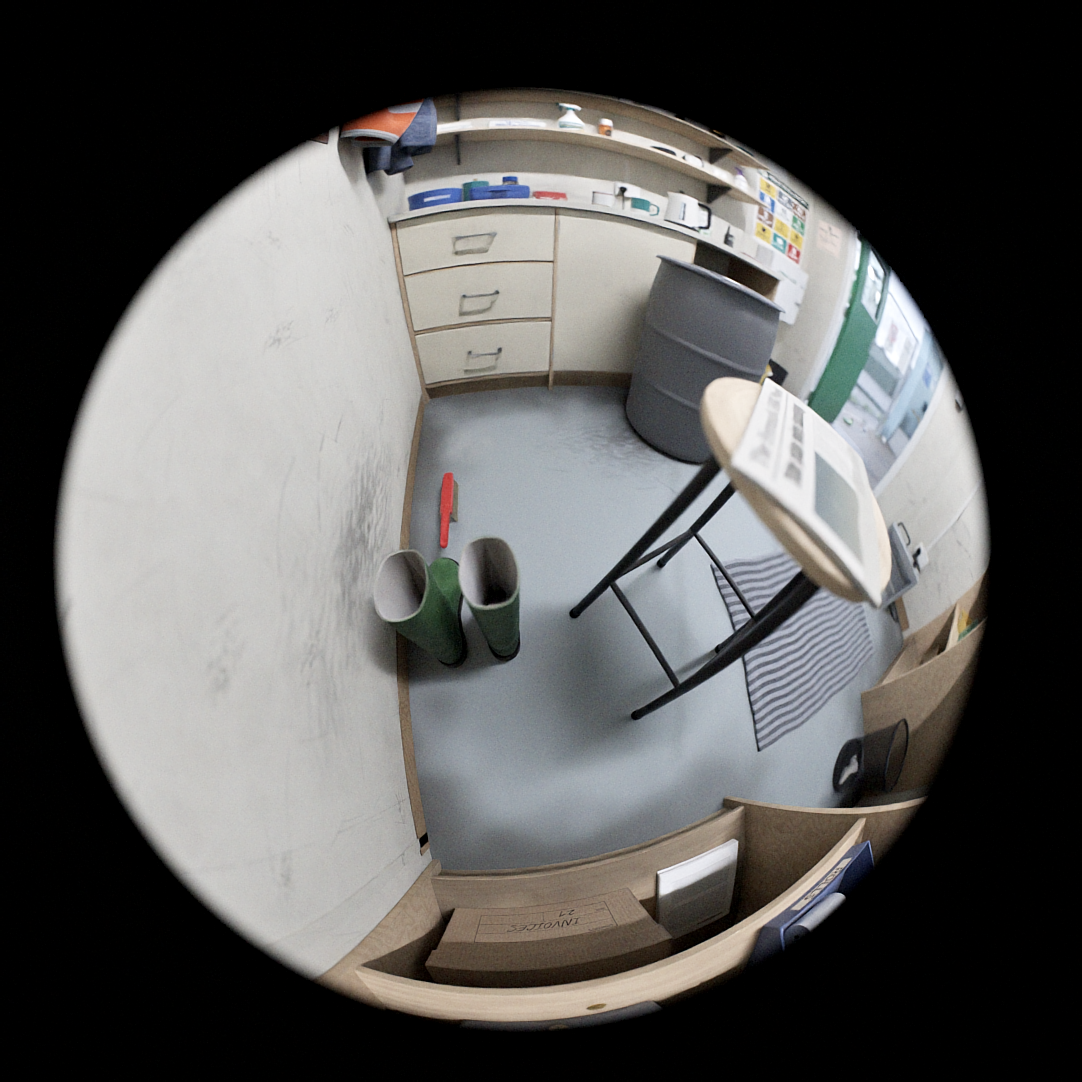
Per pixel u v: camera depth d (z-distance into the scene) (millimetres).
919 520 502
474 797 573
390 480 776
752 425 224
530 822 541
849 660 642
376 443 673
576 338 1056
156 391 76
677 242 601
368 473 623
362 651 504
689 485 333
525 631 774
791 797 462
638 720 657
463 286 803
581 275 795
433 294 809
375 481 665
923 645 427
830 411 1341
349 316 442
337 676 398
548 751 630
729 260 802
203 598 167
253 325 183
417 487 1004
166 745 71
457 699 691
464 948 188
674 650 738
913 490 519
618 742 634
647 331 798
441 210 485
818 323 795
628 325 995
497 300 877
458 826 531
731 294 471
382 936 139
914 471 481
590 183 547
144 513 93
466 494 984
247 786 145
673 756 603
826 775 457
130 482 72
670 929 243
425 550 887
